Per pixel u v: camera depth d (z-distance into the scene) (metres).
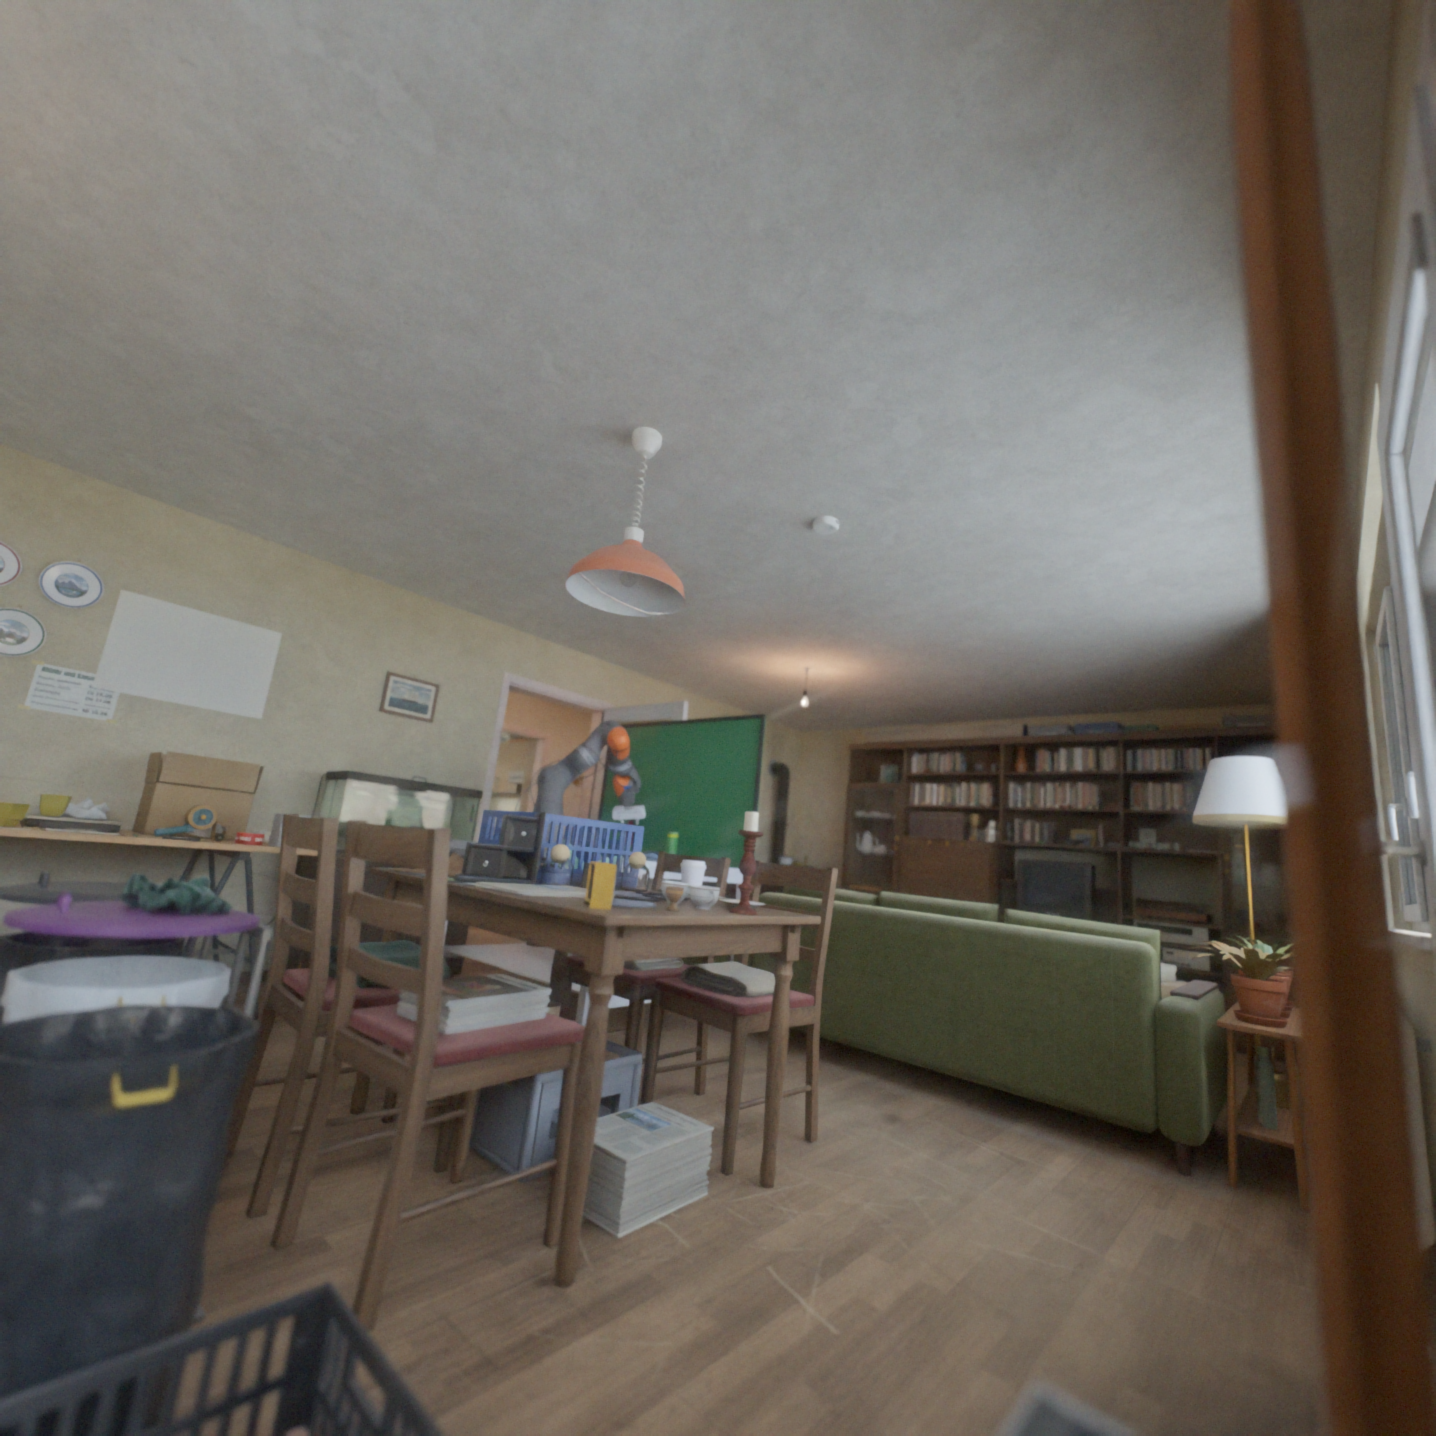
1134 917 4.800
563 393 2.302
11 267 1.989
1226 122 1.316
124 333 2.223
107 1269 0.849
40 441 2.963
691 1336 1.277
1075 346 1.890
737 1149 2.123
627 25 1.256
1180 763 5.038
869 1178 2.013
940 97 1.322
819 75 1.305
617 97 1.379
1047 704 5.534
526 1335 1.237
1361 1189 0.530
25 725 3.028
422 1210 1.298
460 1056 1.366
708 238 1.672
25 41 1.384
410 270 1.857
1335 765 0.596
